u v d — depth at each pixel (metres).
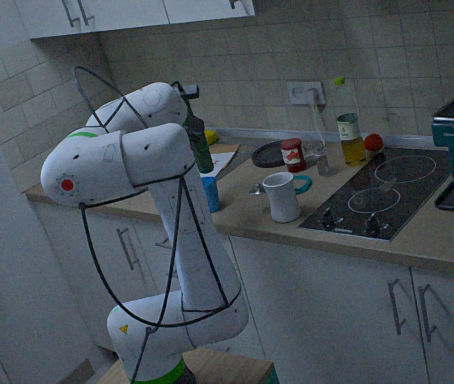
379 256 1.731
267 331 2.220
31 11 2.597
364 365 2.004
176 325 1.350
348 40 2.182
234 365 1.655
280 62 2.396
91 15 2.392
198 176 1.352
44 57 2.763
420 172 2.022
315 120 2.375
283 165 2.335
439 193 1.893
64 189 1.298
